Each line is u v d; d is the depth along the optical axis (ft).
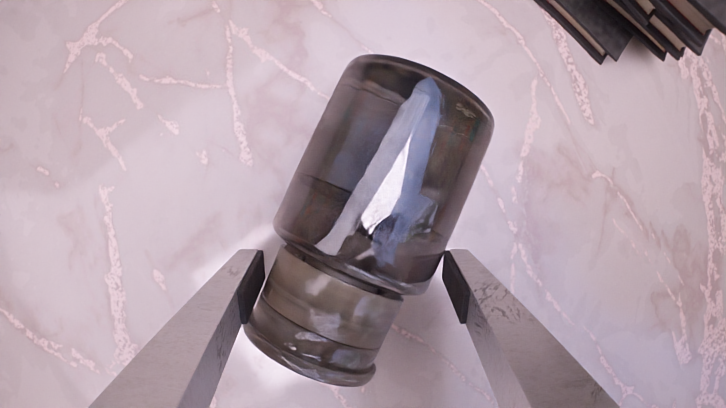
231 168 0.586
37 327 0.560
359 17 0.599
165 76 0.579
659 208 0.635
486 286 0.412
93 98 0.570
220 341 0.344
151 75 0.577
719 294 0.647
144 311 0.575
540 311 0.617
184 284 0.580
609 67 0.629
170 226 0.579
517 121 0.615
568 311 0.620
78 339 0.566
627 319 0.629
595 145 0.625
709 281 0.645
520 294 0.614
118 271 0.573
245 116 0.588
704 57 0.648
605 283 0.626
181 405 0.247
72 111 0.567
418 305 0.603
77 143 0.568
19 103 0.559
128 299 0.574
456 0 0.610
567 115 0.622
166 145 0.579
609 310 0.626
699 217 0.643
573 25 0.612
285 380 0.590
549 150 0.619
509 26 0.616
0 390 0.553
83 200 0.569
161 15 0.578
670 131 0.638
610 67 0.629
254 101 0.588
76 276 0.567
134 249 0.575
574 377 0.268
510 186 0.614
